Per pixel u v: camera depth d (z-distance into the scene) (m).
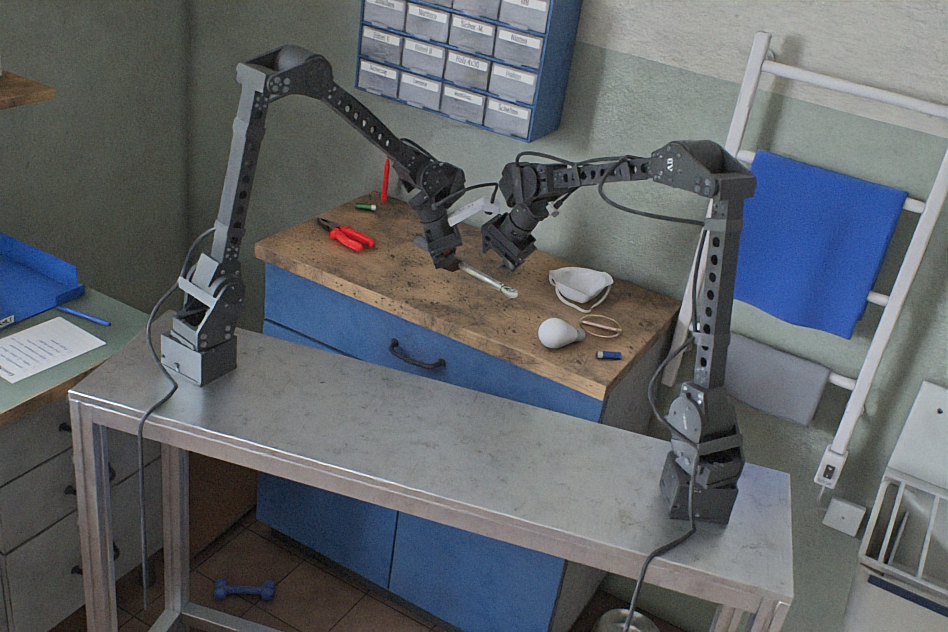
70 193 2.496
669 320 2.142
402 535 2.332
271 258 2.163
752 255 2.018
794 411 2.101
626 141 2.149
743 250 2.019
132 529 2.264
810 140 1.957
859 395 2.020
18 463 1.879
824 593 2.326
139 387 1.649
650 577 1.481
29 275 2.181
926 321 1.977
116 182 2.619
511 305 2.086
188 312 1.685
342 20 2.396
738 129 1.939
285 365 1.770
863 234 1.892
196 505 2.585
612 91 2.122
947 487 2.063
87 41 2.377
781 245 1.979
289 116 2.591
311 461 1.547
